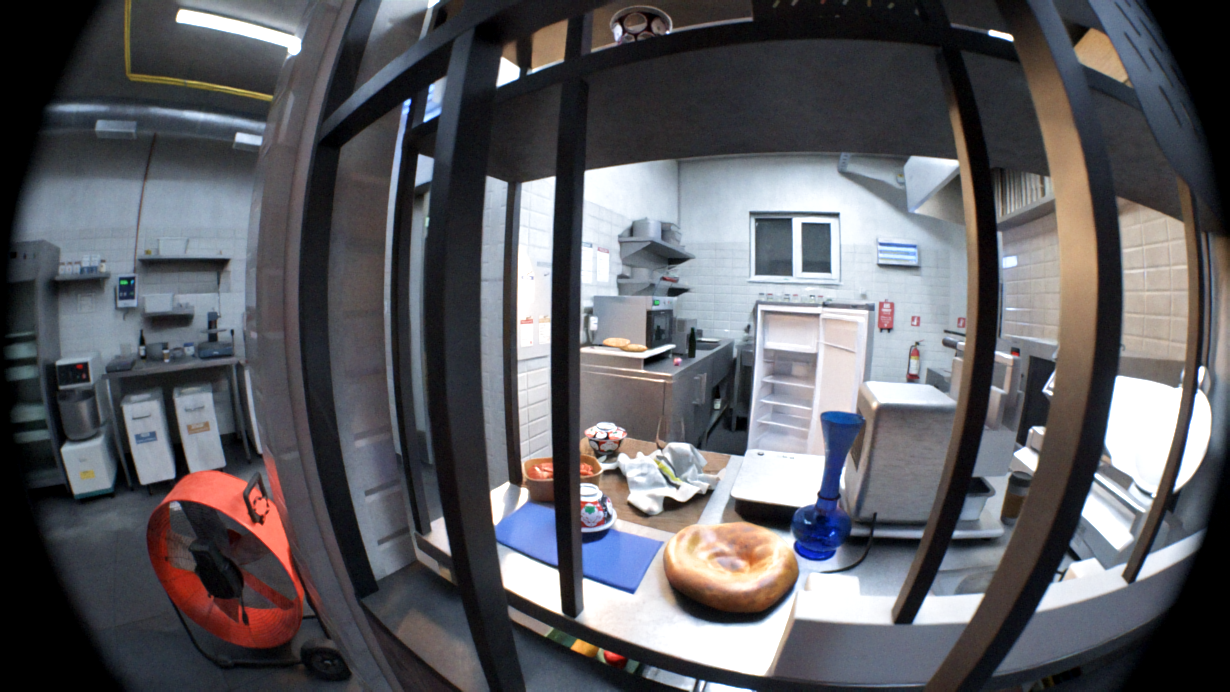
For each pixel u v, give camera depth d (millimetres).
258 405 440
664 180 3915
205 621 467
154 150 1166
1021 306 1650
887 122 361
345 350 469
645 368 2313
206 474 676
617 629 396
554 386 392
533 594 455
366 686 488
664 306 2565
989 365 207
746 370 4152
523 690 303
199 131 1302
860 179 3402
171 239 1444
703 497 764
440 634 401
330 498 411
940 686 110
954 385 542
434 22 479
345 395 469
